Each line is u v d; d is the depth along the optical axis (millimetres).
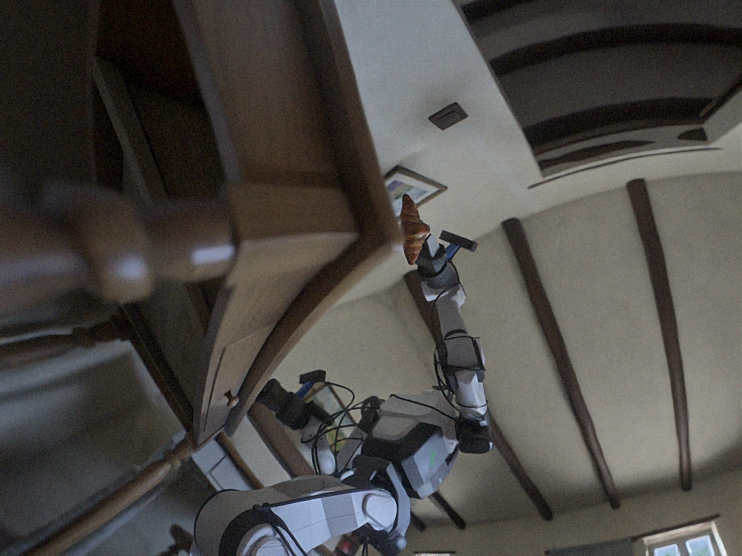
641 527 2887
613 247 1797
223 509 129
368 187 125
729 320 2072
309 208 88
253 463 639
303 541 261
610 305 2047
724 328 2115
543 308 1935
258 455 679
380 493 490
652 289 1966
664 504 3052
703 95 1013
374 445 588
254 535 147
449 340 615
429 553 3351
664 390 2466
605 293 1994
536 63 906
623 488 3228
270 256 76
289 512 243
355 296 1468
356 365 1508
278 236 70
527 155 728
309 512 290
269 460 741
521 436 2774
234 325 96
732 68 779
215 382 124
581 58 891
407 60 133
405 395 758
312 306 172
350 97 70
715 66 804
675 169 1293
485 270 1880
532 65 922
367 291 1552
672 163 1160
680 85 987
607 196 1585
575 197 1568
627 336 2187
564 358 2155
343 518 368
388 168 431
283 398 391
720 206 1557
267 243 65
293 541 238
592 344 2230
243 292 80
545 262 1862
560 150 954
